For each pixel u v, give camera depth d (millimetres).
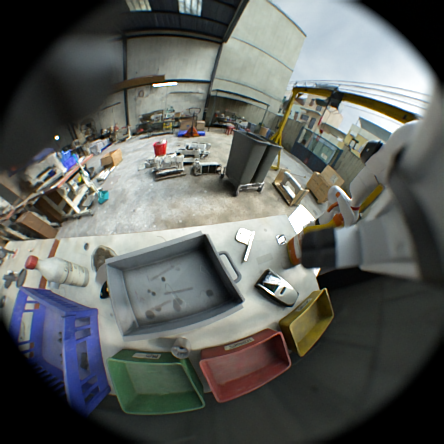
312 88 539
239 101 4142
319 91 485
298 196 1646
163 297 185
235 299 216
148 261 219
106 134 2136
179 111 3827
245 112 4910
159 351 74
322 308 193
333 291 331
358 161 1748
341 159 2508
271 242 363
